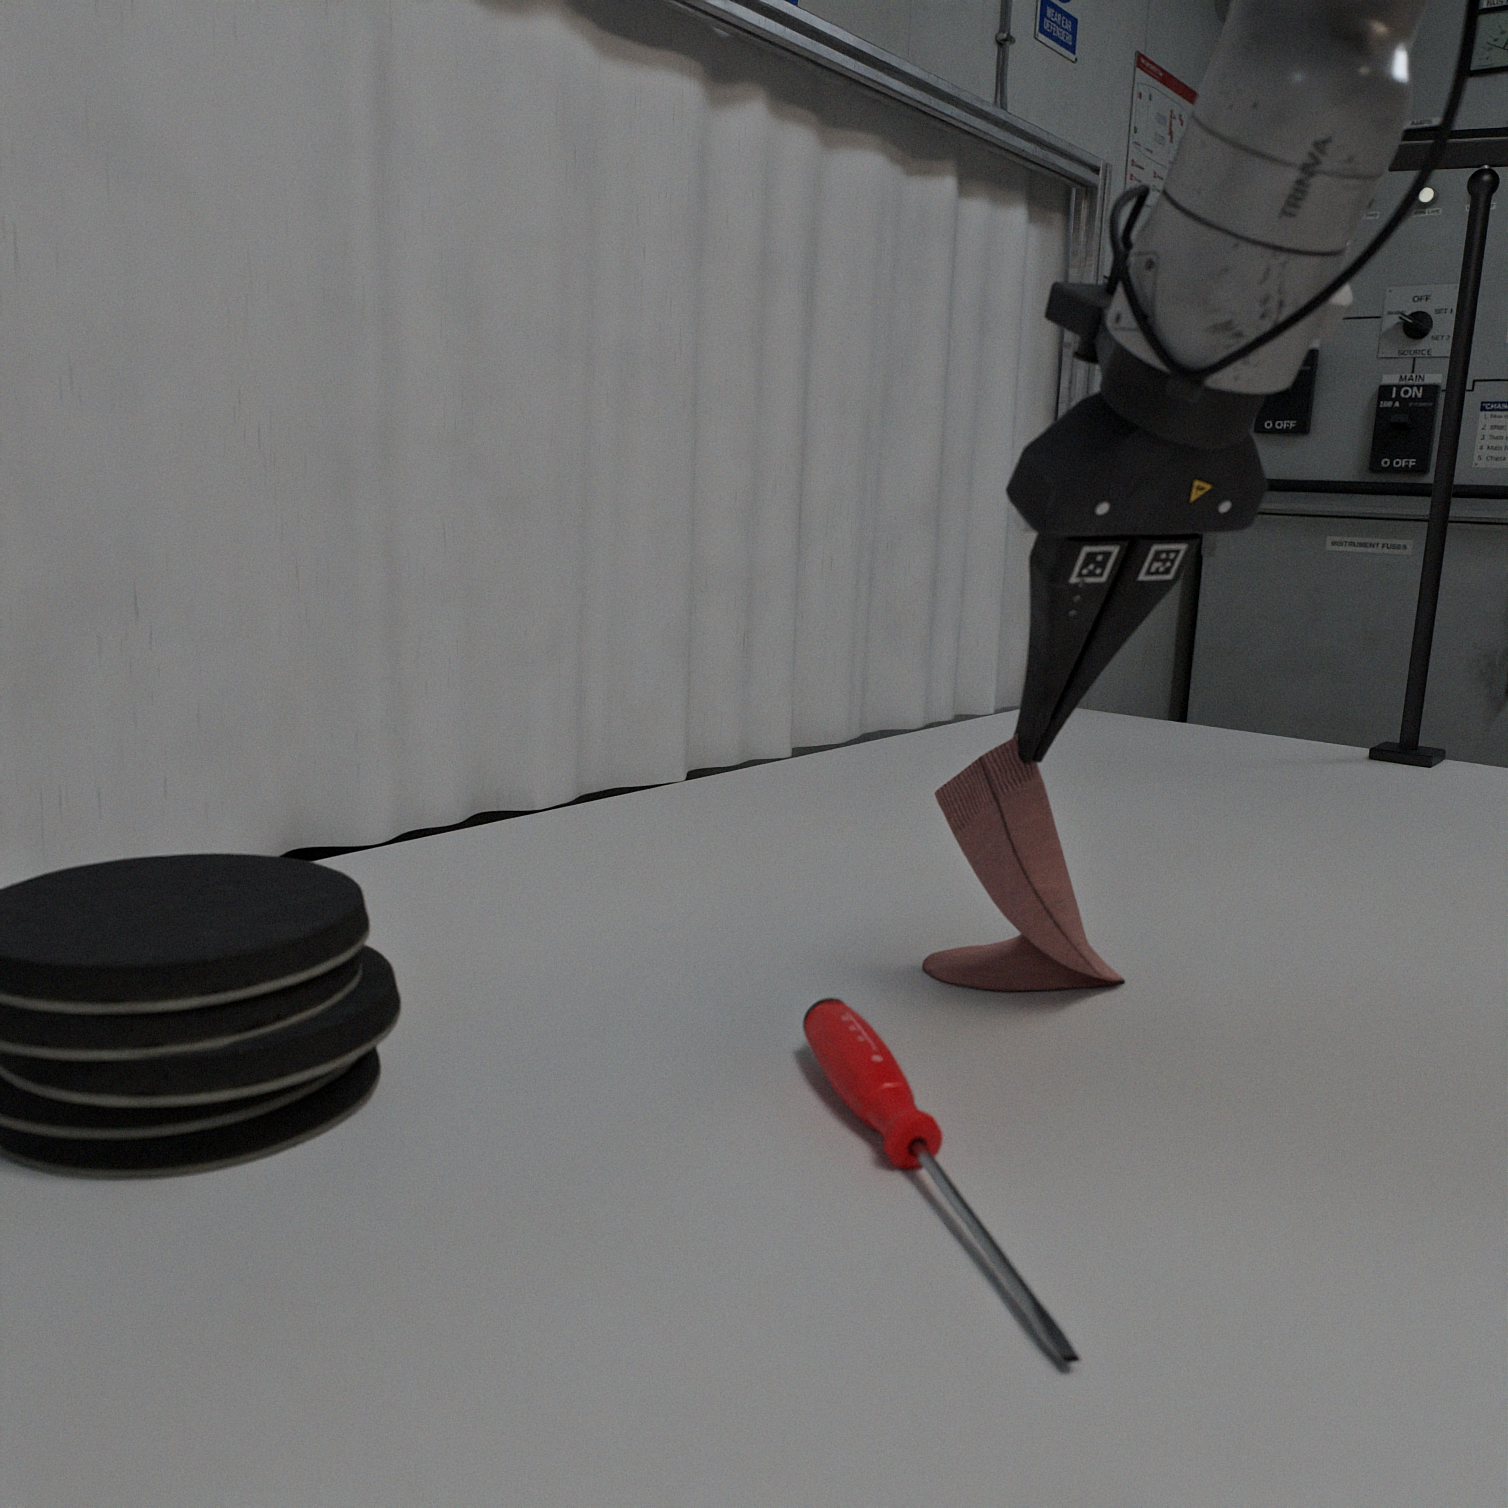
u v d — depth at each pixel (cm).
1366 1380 39.9
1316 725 287.1
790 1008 66.6
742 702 123.6
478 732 101.2
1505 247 255.7
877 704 144.2
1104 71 239.1
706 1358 39.7
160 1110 48.2
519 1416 36.9
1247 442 54.9
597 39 99.0
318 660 89.2
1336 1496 35.2
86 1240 44.3
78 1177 48.2
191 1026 47.6
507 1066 58.7
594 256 101.9
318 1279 42.7
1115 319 51.8
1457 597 267.9
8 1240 44.2
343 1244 44.7
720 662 121.0
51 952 47.6
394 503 91.3
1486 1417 38.5
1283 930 82.2
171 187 76.3
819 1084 58.2
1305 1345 41.5
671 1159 51.3
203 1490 33.8
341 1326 40.4
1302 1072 61.6
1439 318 263.6
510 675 101.7
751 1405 37.7
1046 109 224.8
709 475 117.1
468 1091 56.2
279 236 82.5
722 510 118.3
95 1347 39.0
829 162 123.5
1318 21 45.7
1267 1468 36.1
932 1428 37.1
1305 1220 48.8
